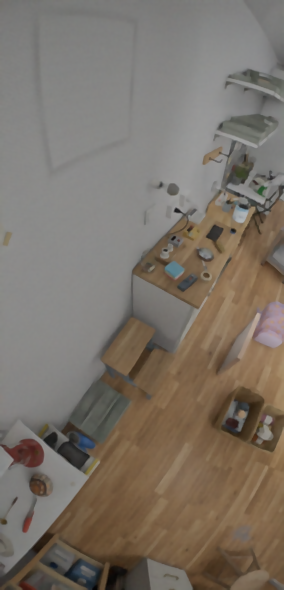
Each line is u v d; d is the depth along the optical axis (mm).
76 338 1014
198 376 1748
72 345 1009
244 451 1419
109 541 955
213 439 1474
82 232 679
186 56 478
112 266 989
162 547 953
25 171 374
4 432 716
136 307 1474
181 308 1188
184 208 1445
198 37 419
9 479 622
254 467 1341
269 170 2488
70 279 753
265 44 820
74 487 664
